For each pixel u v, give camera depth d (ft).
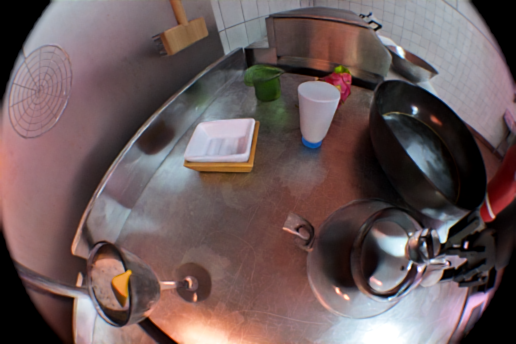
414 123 0.929
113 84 0.730
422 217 0.578
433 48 2.927
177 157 1.050
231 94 1.395
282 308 0.505
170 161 1.040
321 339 0.384
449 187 0.589
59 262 0.363
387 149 0.626
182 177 0.947
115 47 0.604
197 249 0.695
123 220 0.792
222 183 0.887
